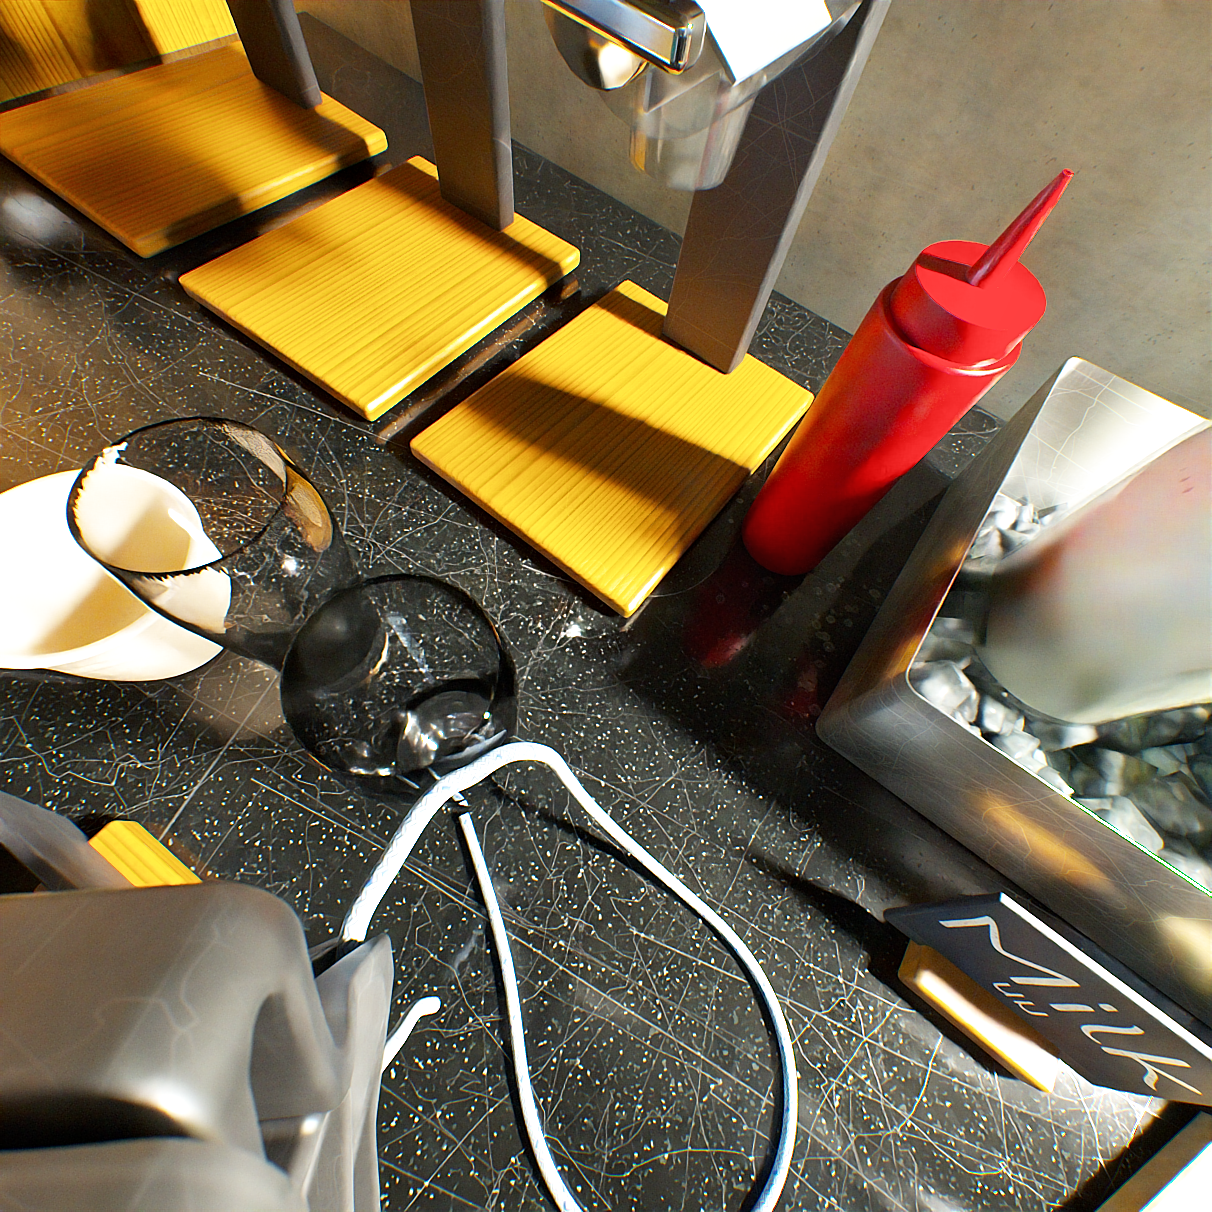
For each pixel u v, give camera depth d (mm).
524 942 242
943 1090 238
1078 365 305
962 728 203
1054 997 216
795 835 274
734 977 245
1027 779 201
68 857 193
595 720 288
